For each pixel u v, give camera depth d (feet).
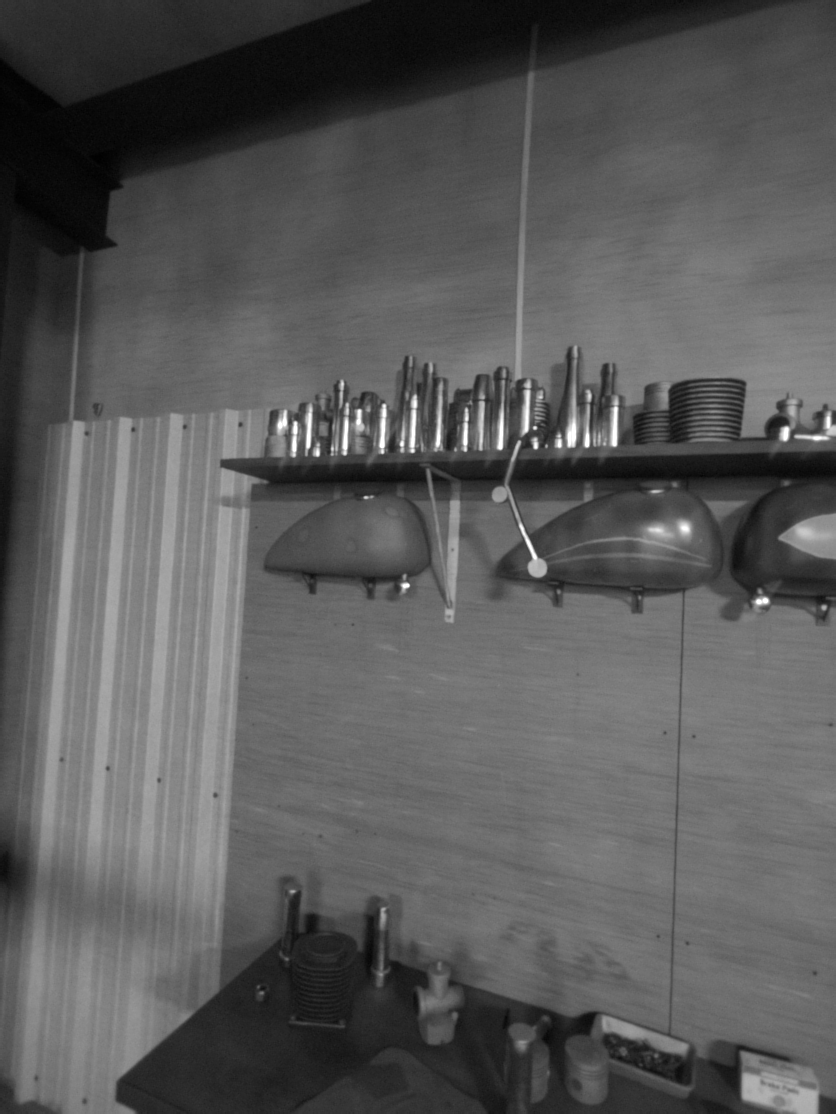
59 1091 6.985
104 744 7.023
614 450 4.179
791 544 3.969
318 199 6.963
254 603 6.162
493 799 5.134
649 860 4.659
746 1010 4.362
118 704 7.002
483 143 6.277
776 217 5.189
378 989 4.997
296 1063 4.197
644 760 4.715
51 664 7.325
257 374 7.132
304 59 6.106
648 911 4.639
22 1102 7.088
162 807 6.671
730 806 4.478
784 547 3.990
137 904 6.627
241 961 5.960
